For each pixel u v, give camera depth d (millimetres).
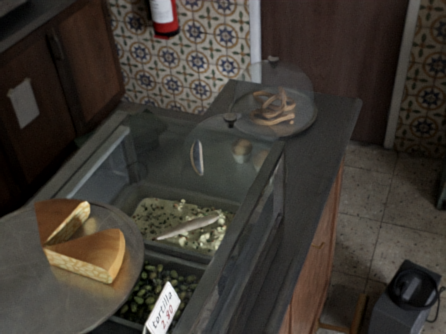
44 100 2846
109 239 760
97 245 752
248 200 958
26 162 2814
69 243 758
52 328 694
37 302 726
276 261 1220
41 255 789
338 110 1669
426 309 2023
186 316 777
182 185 1403
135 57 3455
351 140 3334
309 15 2886
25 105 2717
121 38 3394
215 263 850
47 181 3116
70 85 3035
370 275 2541
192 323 768
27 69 2677
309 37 2969
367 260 2610
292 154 1511
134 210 1252
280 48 3075
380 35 2824
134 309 1015
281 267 1206
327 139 1559
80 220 828
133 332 1009
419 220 2803
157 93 3591
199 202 1234
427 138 3114
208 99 3476
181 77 3434
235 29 3075
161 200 1239
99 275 739
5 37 2514
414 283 2095
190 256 1121
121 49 3451
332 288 2490
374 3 2726
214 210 1190
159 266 1089
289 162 1484
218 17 3062
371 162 3168
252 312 1118
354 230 2761
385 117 3136
